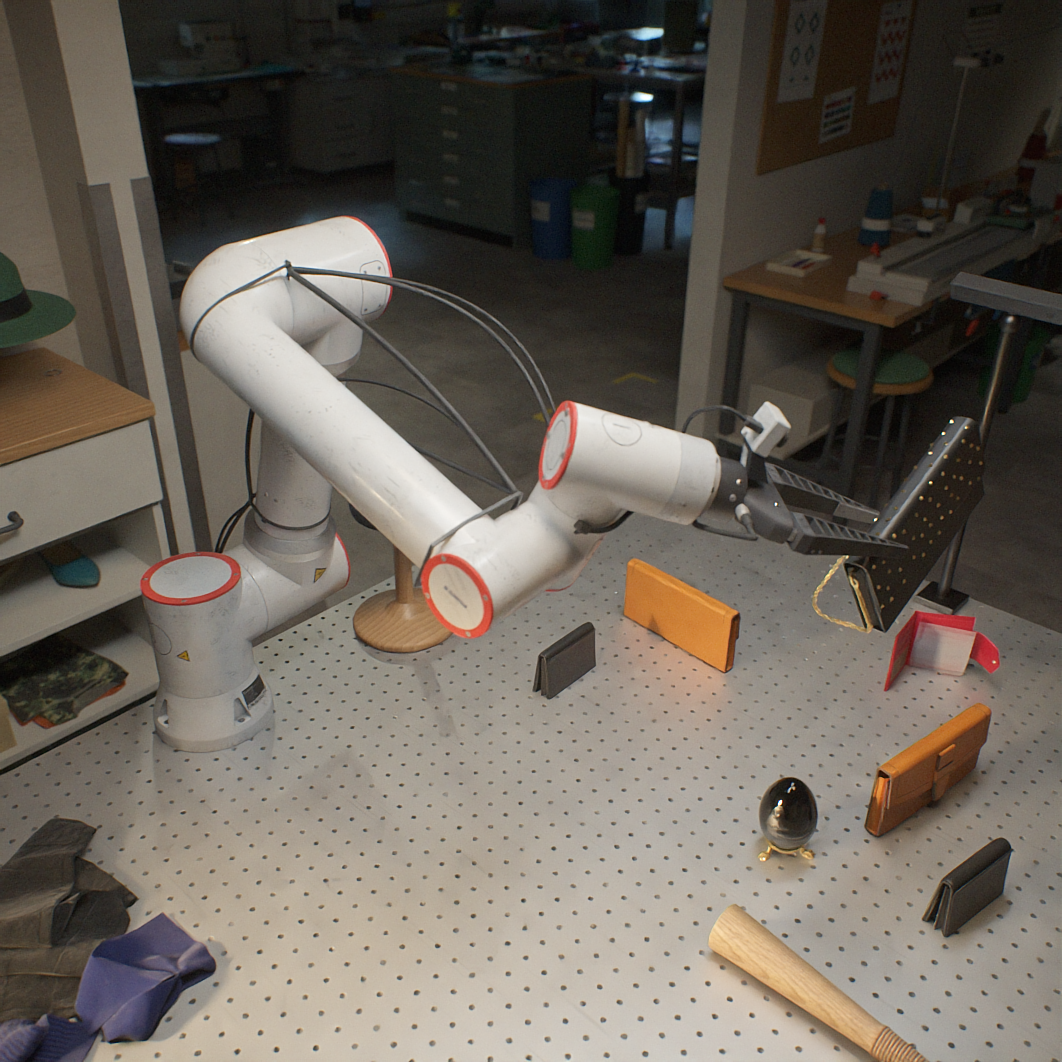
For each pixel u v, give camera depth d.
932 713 1.404
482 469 3.740
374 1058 0.974
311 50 7.620
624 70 6.080
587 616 1.589
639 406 4.240
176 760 1.310
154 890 1.137
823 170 3.504
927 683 1.459
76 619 1.992
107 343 2.117
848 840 1.209
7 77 1.937
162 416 2.204
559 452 0.908
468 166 6.155
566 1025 1.004
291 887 1.142
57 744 2.198
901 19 3.514
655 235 6.529
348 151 7.619
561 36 8.958
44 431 1.801
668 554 1.747
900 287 3.031
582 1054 0.979
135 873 1.157
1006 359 1.429
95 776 1.285
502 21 9.162
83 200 1.959
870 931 1.101
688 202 7.293
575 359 4.684
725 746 1.343
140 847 1.189
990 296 1.404
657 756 1.325
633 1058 0.976
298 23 7.583
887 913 1.121
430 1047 0.983
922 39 3.699
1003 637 1.555
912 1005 1.028
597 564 1.717
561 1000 1.027
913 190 4.075
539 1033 0.996
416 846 1.193
